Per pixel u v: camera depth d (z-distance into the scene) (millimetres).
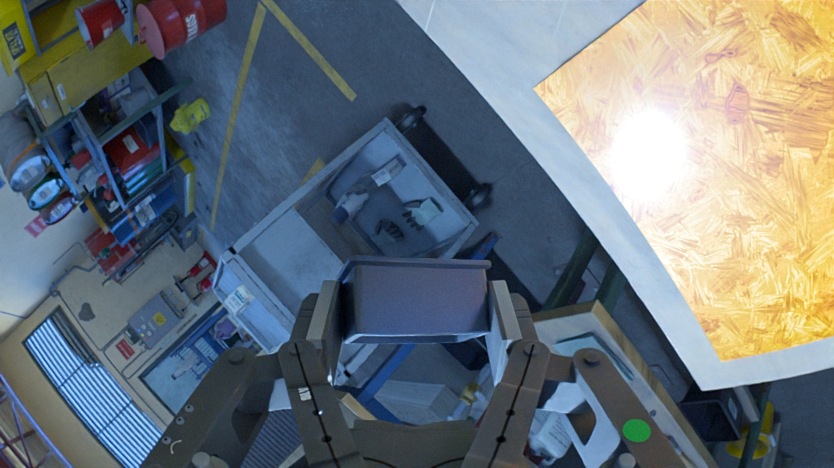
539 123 329
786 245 232
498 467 81
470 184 1644
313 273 1183
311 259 1195
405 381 3675
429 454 93
